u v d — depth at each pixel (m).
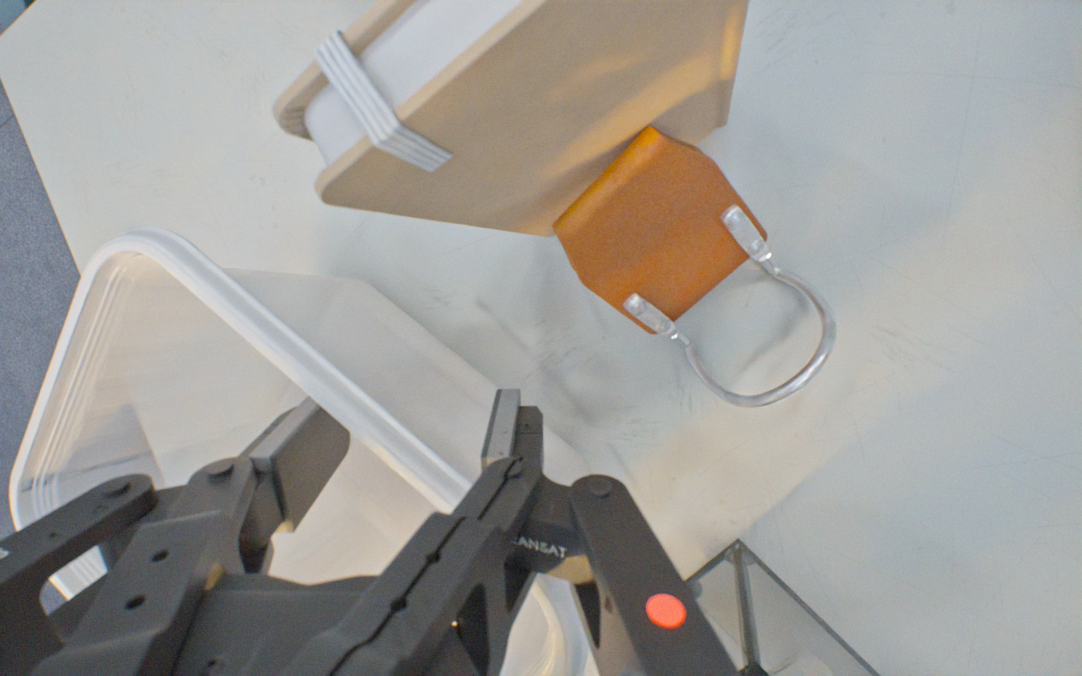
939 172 0.172
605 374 0.215
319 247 0.250
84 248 0.300
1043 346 0.169
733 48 0.119
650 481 0.216
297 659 0.061
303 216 0.251
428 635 0.067
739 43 0.118
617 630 0.077
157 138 0.272
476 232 0.224
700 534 0.212
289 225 0.254
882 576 0.193
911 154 0.173
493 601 0.088
